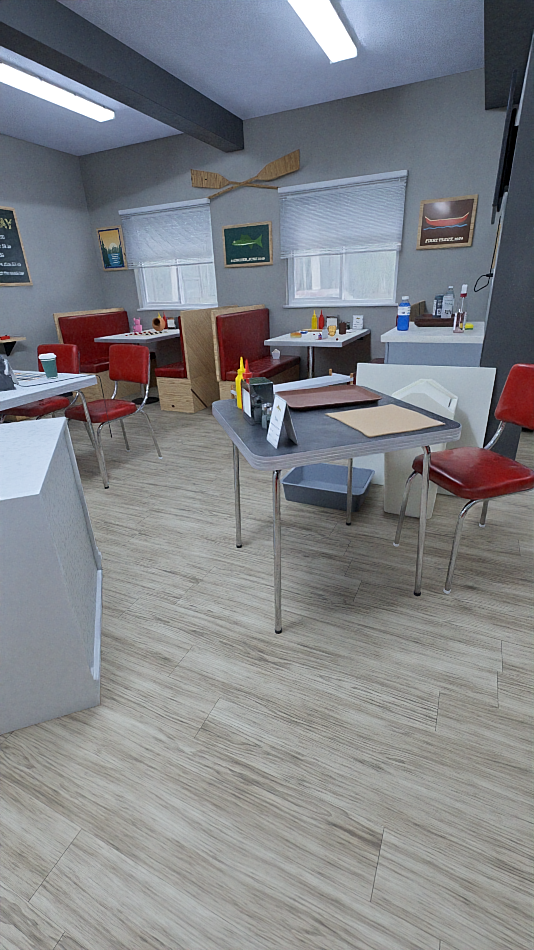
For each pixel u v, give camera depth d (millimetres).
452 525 2289
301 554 2098
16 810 1104
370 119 3842
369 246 4183
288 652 1543
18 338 4578
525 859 970
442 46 3075
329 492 2457
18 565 1118
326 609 1738
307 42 2950
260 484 2855
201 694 1397
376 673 1445
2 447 1405
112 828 1058
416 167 3836
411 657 1501
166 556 2128
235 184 4521
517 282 2141
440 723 1274
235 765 1186
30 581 1145
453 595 1785
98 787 1147
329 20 2602
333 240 4292
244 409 1642
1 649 1192
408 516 2394
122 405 2994
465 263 3957
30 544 1108
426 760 1178
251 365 4443
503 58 2679
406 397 2107
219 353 4144
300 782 1139
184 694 1400
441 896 918
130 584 1936
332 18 2596
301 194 4261
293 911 905
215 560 2080
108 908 921
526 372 1864
